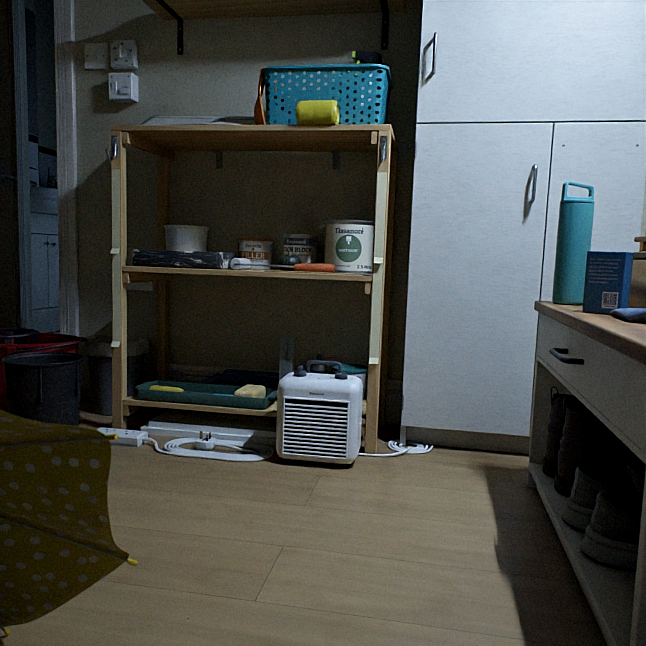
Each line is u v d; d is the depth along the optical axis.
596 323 0.942
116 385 1.823
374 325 1.661
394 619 0.933
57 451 0.625
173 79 2.051
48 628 0.885
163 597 0.971
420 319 1.726
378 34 1.915
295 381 1.576
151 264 1.774
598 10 1.563
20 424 0.558
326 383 1.563
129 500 1.339
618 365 0.835
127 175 2.117
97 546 0.758
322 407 1.555
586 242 1.322
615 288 1.108
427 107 1.663
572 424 1.263
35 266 3.688
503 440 1.769
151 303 2.151
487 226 1.667
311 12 1.922
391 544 1.175
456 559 1.126
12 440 0.620
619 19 1.556
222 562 1.085
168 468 1.542
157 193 2.048
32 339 1.891
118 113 2.099
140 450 1.673
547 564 1.120
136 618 0.914
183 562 1.081
